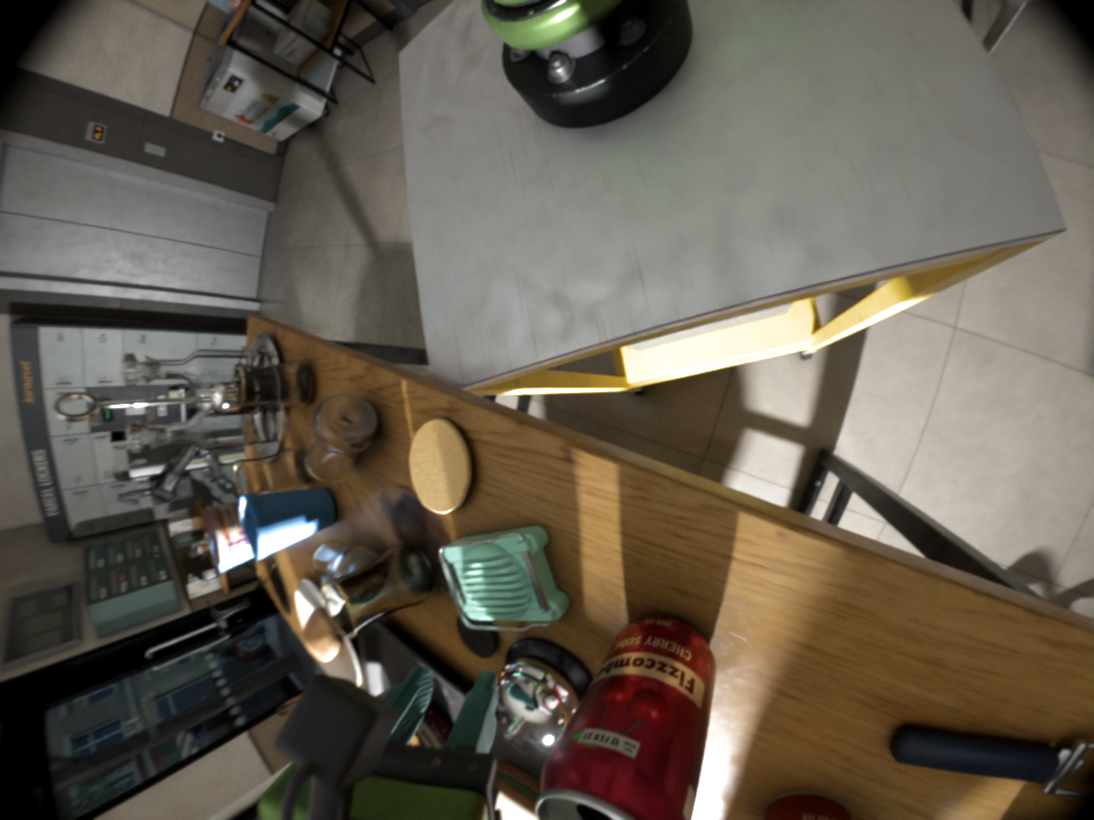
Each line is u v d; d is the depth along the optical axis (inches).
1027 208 4.73
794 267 7.89
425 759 4.69
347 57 76.72
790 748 6.25
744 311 9.78
